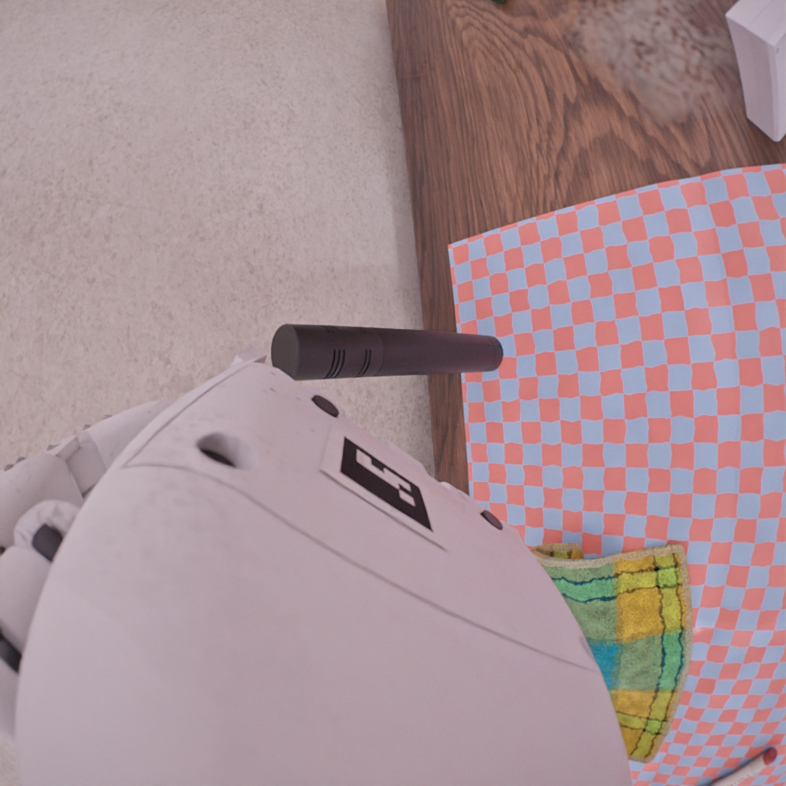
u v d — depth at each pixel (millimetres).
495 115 274
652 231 205
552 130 243
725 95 145
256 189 276
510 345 287
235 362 76
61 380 183
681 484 202
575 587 224
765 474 162
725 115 151
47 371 177
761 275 158
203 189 247
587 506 250
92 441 77
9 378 159
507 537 77
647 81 183
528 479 282
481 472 311
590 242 237
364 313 344
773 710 121
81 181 184
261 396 54
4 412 156
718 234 175
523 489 285
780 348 154
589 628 216
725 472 182
